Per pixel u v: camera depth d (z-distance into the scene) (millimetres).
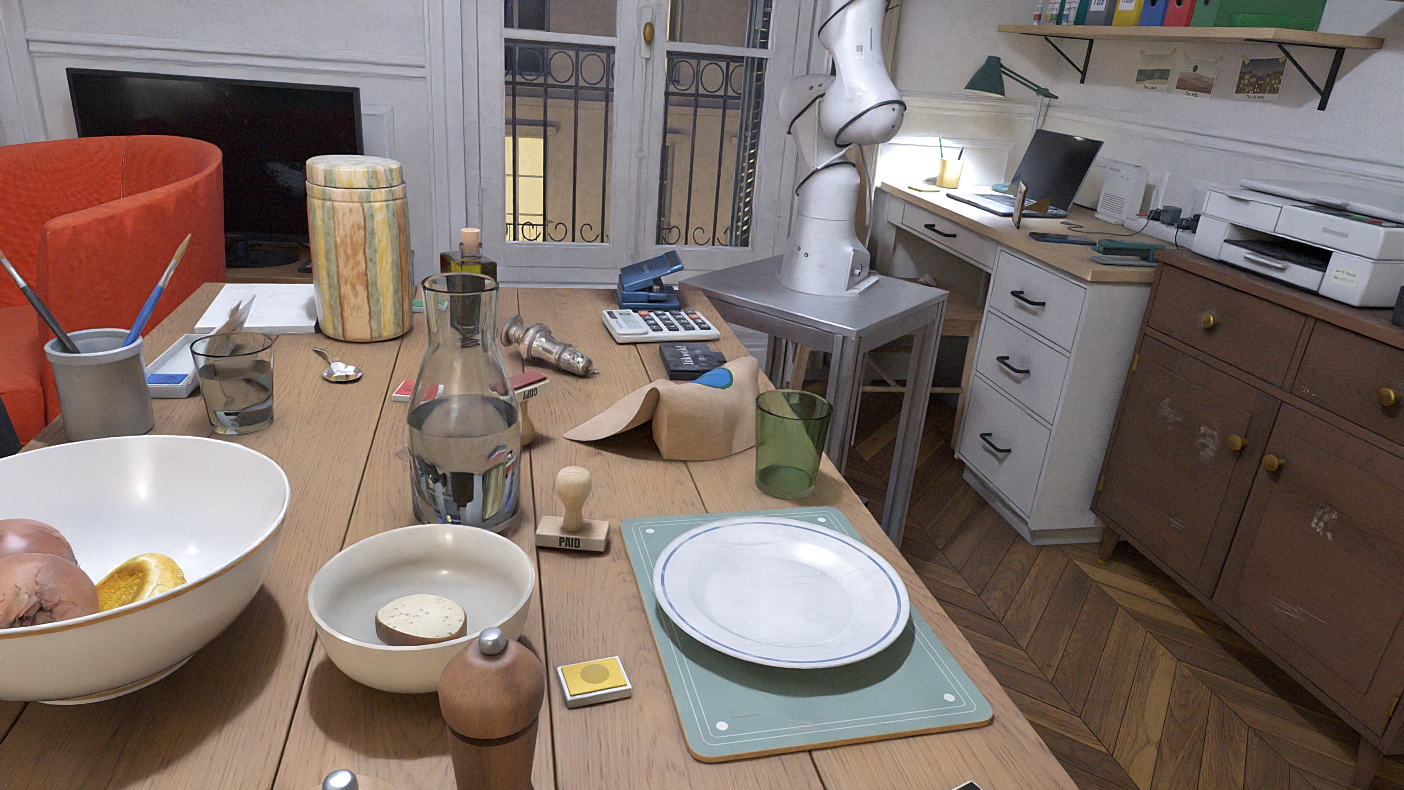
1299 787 1575
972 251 2503
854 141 1561
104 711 546
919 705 598
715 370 995
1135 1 2310
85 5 2398
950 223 2623
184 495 672
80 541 646
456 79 2656
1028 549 2274
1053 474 2187
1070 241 2228
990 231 2374
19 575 501
